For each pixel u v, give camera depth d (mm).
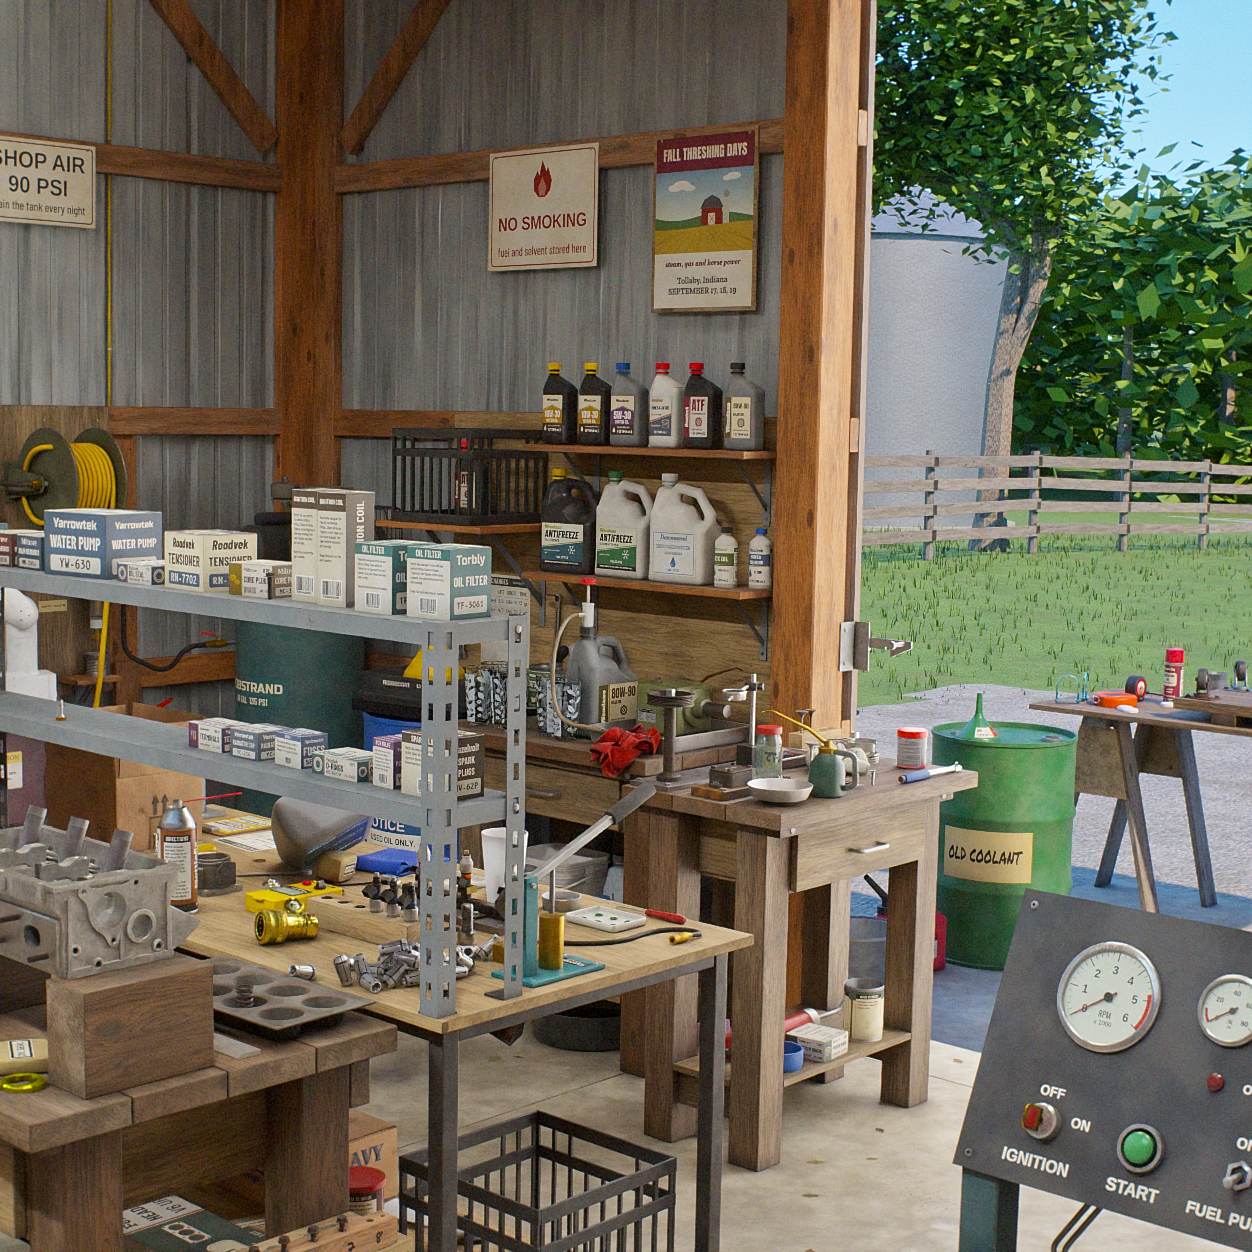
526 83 6117
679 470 5731
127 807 3853
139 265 6334
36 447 5859
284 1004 2864
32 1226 2609
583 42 5951
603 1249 3496
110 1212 2603
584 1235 3212
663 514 5555
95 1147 2578
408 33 6407
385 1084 5201
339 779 3040
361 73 6650
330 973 3069
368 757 3053
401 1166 3345
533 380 6179
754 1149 4637
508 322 6240
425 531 6139
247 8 6545
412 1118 4954
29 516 5925
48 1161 2570
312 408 6840
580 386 6046
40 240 6065
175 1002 2630
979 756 6336
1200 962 1733
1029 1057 1802
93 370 6242
